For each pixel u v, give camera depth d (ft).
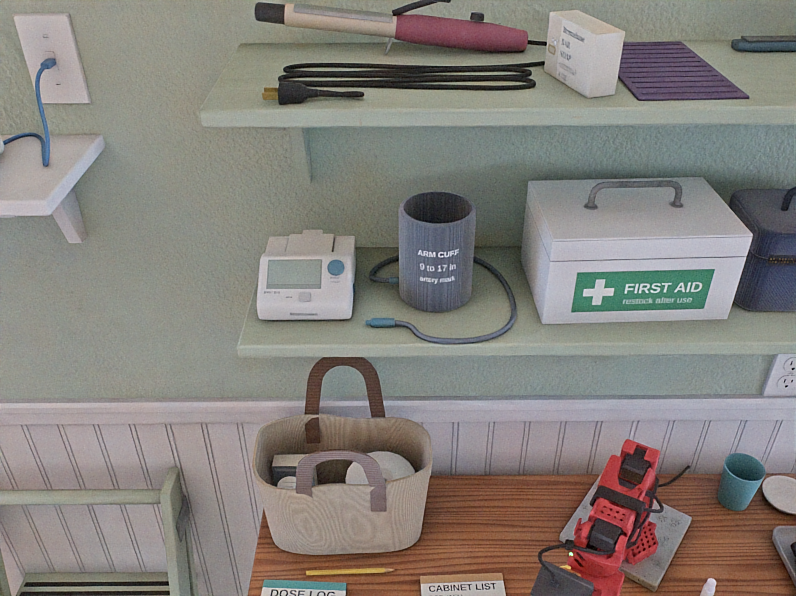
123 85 3.173
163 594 4.964
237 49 2.990
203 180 3.428
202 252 3.650
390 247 3.620
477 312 3.168
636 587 3.807
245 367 4.071
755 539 4.045
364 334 3.045
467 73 2.722
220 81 2.663
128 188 3.450
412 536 3.960
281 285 3.084
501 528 4.115
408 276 3.120
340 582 3.841
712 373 4.106
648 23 3.033
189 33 3.050
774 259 2.996
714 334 3.032
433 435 4.373
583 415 4.235
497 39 2.867
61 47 3.063
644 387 4.163
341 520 3.820
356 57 2.891
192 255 3.659
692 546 4.010
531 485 4.367
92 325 3.903
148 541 4.926
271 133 3.298
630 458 3.397
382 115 2.436
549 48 2.663
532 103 2.460
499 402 4.161
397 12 2.845
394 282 3.244
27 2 2.979
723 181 3.439
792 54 2.891
